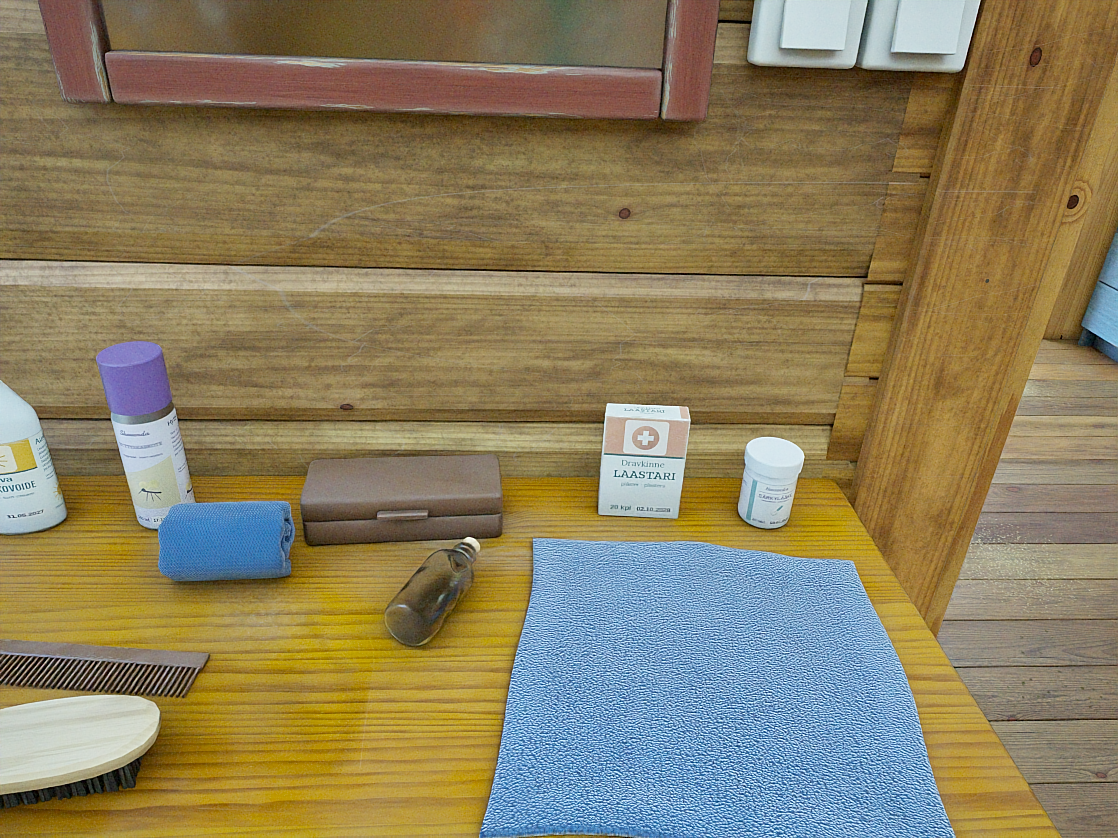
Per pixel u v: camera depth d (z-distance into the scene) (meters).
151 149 0.620
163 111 0.607
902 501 0.792
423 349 0.712
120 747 0.450
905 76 0.621
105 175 0.627
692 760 0.492
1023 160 0.637
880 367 0.740
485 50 0.585
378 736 0.504
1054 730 1.549
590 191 0.651
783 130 0.636
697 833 0.449
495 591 0.626
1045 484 2.327
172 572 0.596
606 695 0.534
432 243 0.667
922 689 0.554
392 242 0.665
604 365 0.728
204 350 0.702
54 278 0.668
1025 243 0.670
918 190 0.663
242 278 0.677
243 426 0.747
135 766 0.473
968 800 0.479
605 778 0.479
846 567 0.659
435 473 0.687
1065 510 2.210
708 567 0.654
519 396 0.739
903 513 0.799
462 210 0.654
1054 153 0.635
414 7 0.570
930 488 0.786
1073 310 3.242
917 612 0.624
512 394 0.737
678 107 0.599
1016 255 0.675
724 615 0.606
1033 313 0.721
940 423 0.751
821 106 0.628
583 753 0.494
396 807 0.462
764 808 0.464
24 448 0.633
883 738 0.511
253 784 0.472
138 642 0.566
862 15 0.574
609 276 0.696
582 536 0.691
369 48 0.581
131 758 0.454
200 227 0.650
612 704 0.528
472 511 0.667
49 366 0.702
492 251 0.675
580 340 0.715
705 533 0.701
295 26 0.572
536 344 0.715
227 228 0.652
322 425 0.751
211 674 0.543
